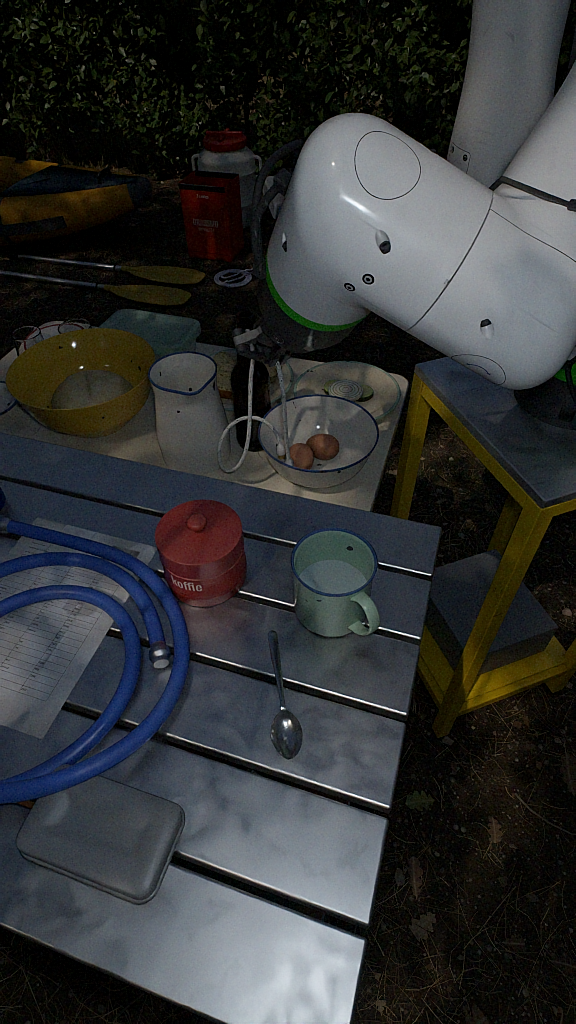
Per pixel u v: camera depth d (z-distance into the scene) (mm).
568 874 1111
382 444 950
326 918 1072
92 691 556
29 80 3622
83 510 722
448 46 3074
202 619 609
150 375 828
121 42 3378
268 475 905
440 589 1265
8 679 566
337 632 581
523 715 1327
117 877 428
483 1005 984
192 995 400
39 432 992
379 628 598
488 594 900
